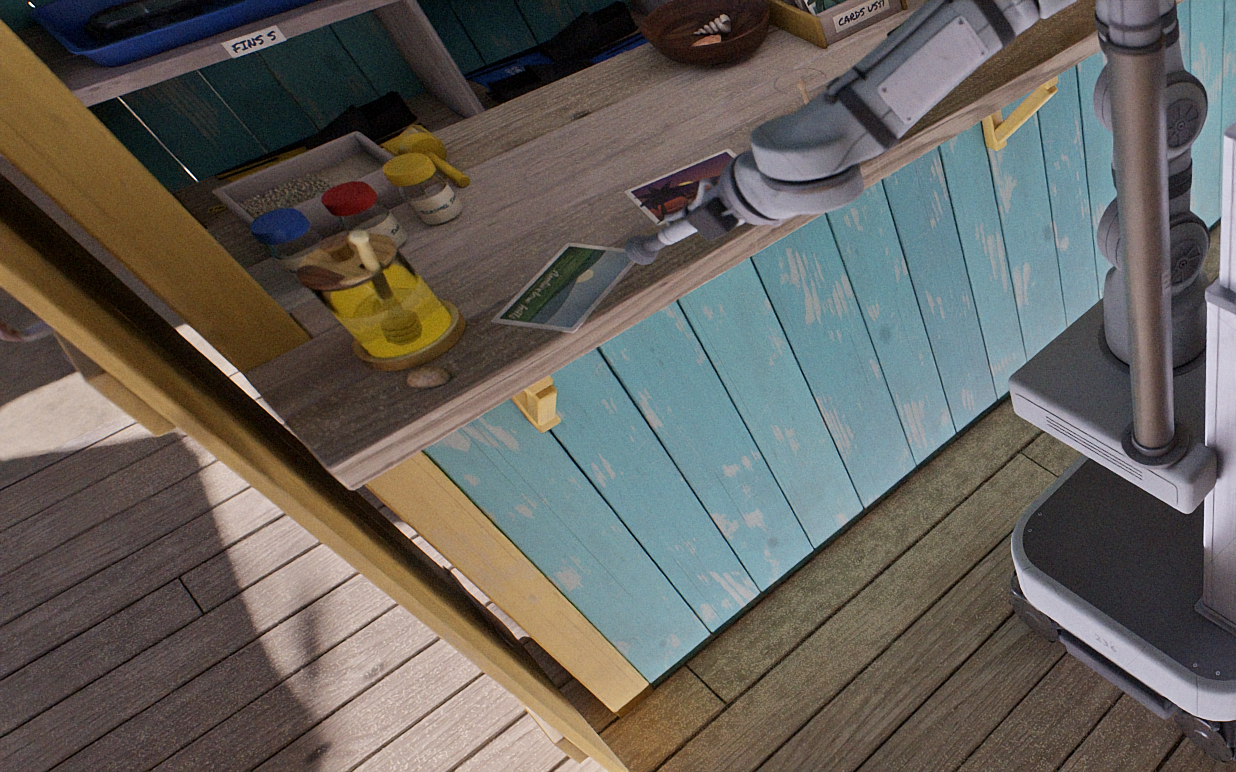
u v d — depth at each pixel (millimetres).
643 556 1584
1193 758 1674
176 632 1824
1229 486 1282
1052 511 1709
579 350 1097
